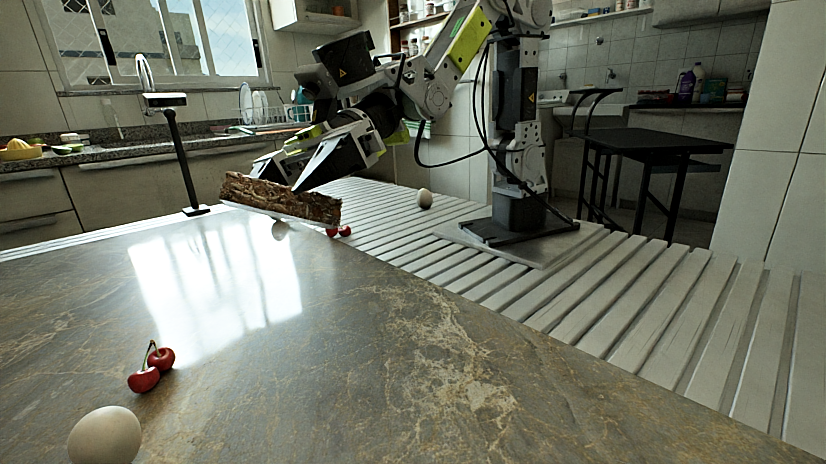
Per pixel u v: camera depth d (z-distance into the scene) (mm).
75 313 510
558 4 3492
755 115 1063
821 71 945
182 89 1900
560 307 467
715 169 1638
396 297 510
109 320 489
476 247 653
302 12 1963
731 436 282
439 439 294
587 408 315
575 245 633
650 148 1591
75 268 664
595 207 2295
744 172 1117
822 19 918
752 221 1136
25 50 1501
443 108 495
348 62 422
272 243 736
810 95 971
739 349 392
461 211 880
